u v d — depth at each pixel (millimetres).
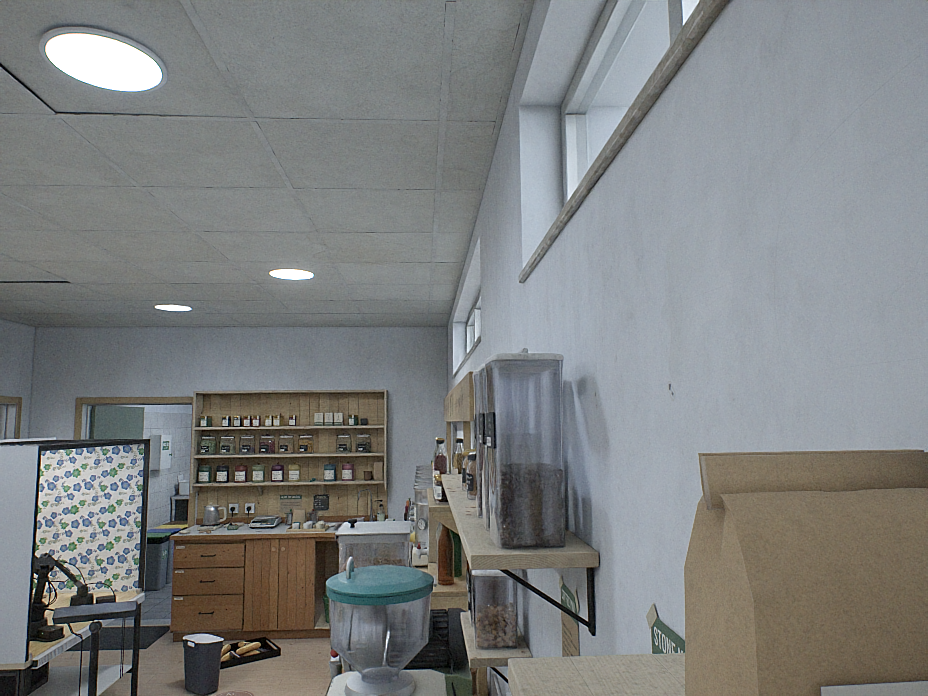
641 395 746
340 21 1506
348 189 2587
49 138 2105
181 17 1503
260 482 5909
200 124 2017
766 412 475
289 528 5619
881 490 296
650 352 716
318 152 2234
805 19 425
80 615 1440
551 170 1653
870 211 364
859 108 373
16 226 3030
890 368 349
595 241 940
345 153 2245
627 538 799
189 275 4065
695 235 597
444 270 4001
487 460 1119
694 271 599
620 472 826
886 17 351
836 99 394
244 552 5446
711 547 297
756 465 293
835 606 257
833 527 279
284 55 1643
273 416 5977
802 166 429
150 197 2656
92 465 4442
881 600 260
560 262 1178
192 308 5204
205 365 6170
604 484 899
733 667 263
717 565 291
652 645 708
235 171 2396
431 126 2046
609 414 873
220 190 2590
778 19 457
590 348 971
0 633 3070
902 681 253
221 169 2375
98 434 6263
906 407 338
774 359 464
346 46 1606
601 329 911
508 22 1516
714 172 558
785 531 274
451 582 2569
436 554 2939
